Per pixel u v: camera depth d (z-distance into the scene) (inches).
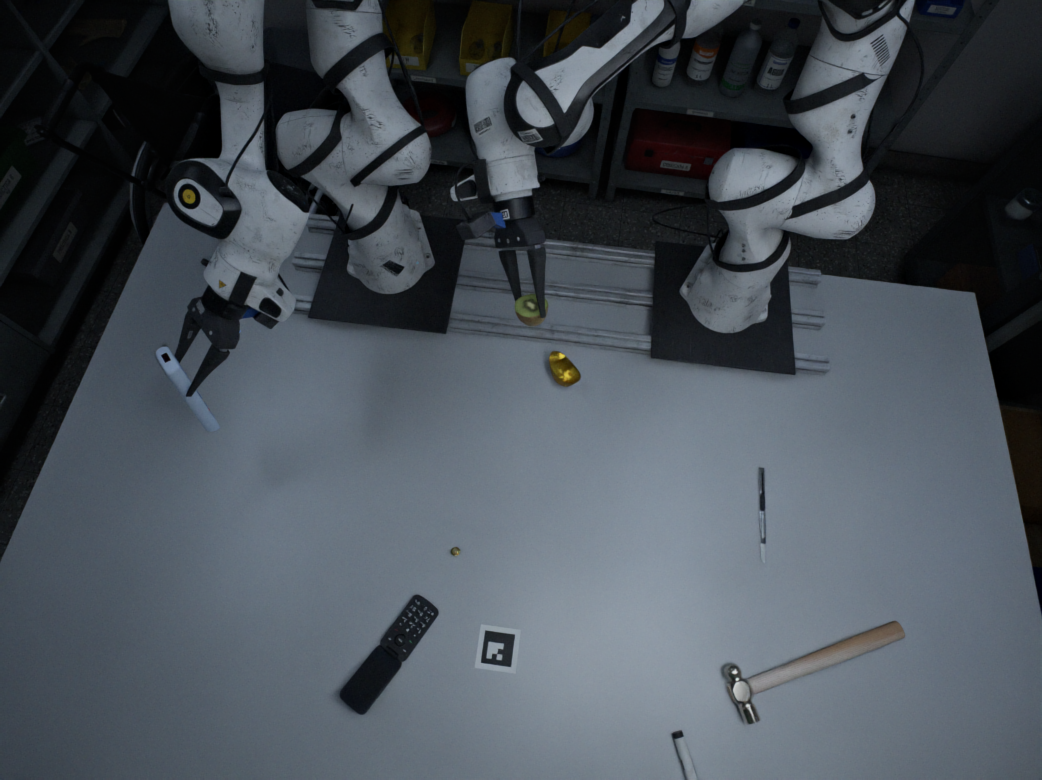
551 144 29.52
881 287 51.54
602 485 44.16
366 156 36.20
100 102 86.48
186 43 28.82
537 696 38.44
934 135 96.21
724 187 35.99
